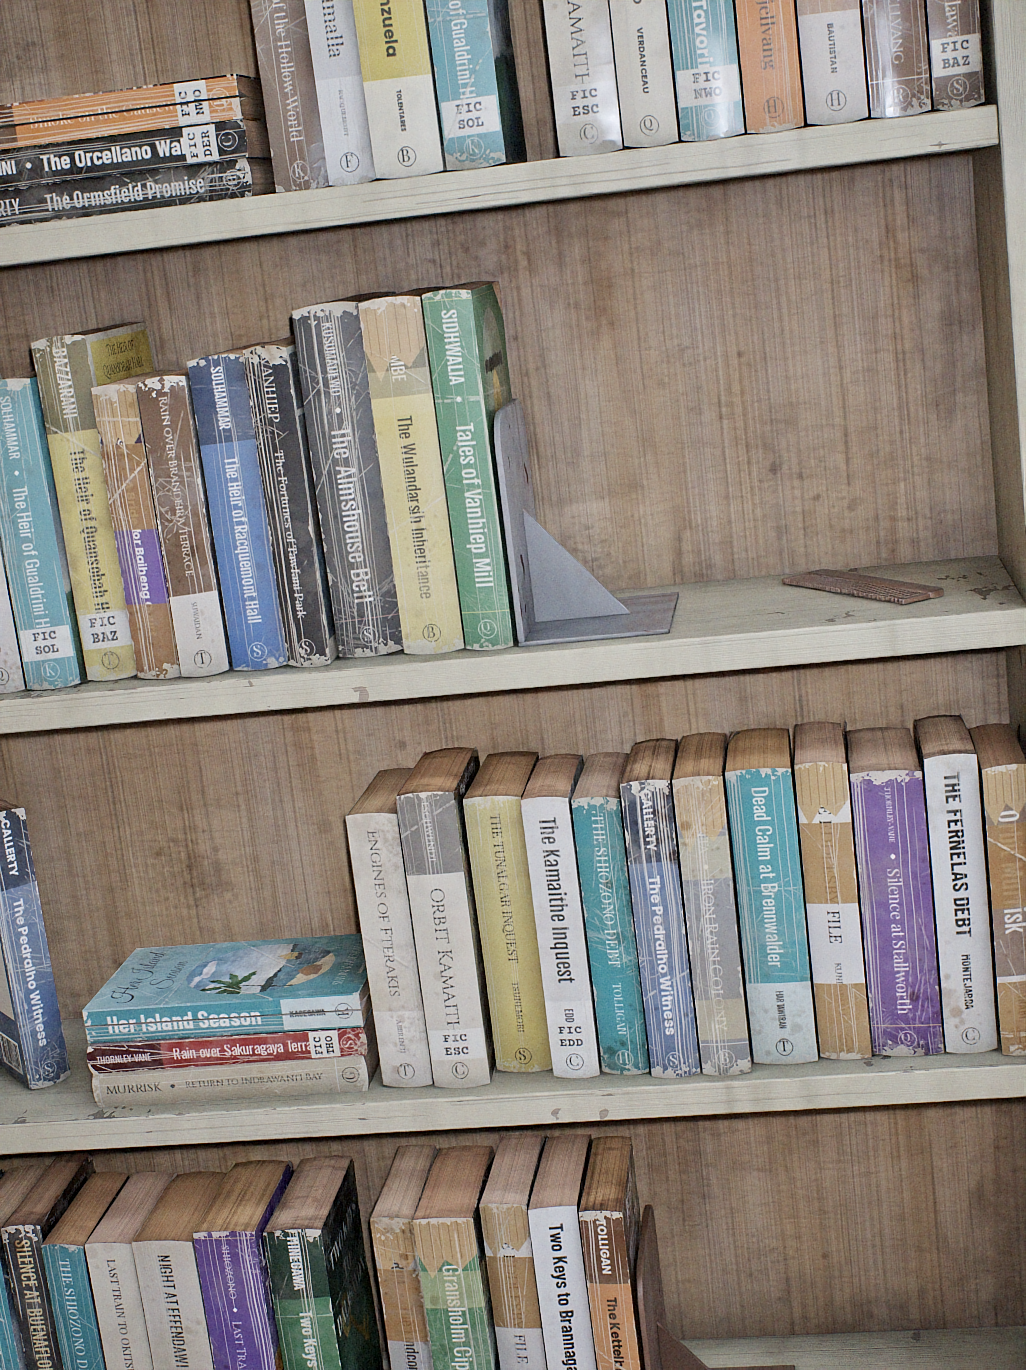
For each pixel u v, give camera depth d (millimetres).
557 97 1106
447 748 1296
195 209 1117
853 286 1249
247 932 1395
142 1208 1332
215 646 1188
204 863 1387
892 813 1169
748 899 1191
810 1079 1190
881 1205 1385
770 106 1078
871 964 1193
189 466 1166
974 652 1292
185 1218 1306
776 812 1176
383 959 1226
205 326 1303
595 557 1307
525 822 1195
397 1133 1416
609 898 1198
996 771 1148
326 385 1158
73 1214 1336
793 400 1269
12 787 1391
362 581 1182
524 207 1262
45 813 1393
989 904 1190
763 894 1189
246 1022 1242
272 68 1126
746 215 1247
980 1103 1360
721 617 1185
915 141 1065
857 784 1169
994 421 1225
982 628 1118
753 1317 1416
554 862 1196
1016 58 1048
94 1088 1263
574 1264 1259
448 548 1165
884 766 1174
